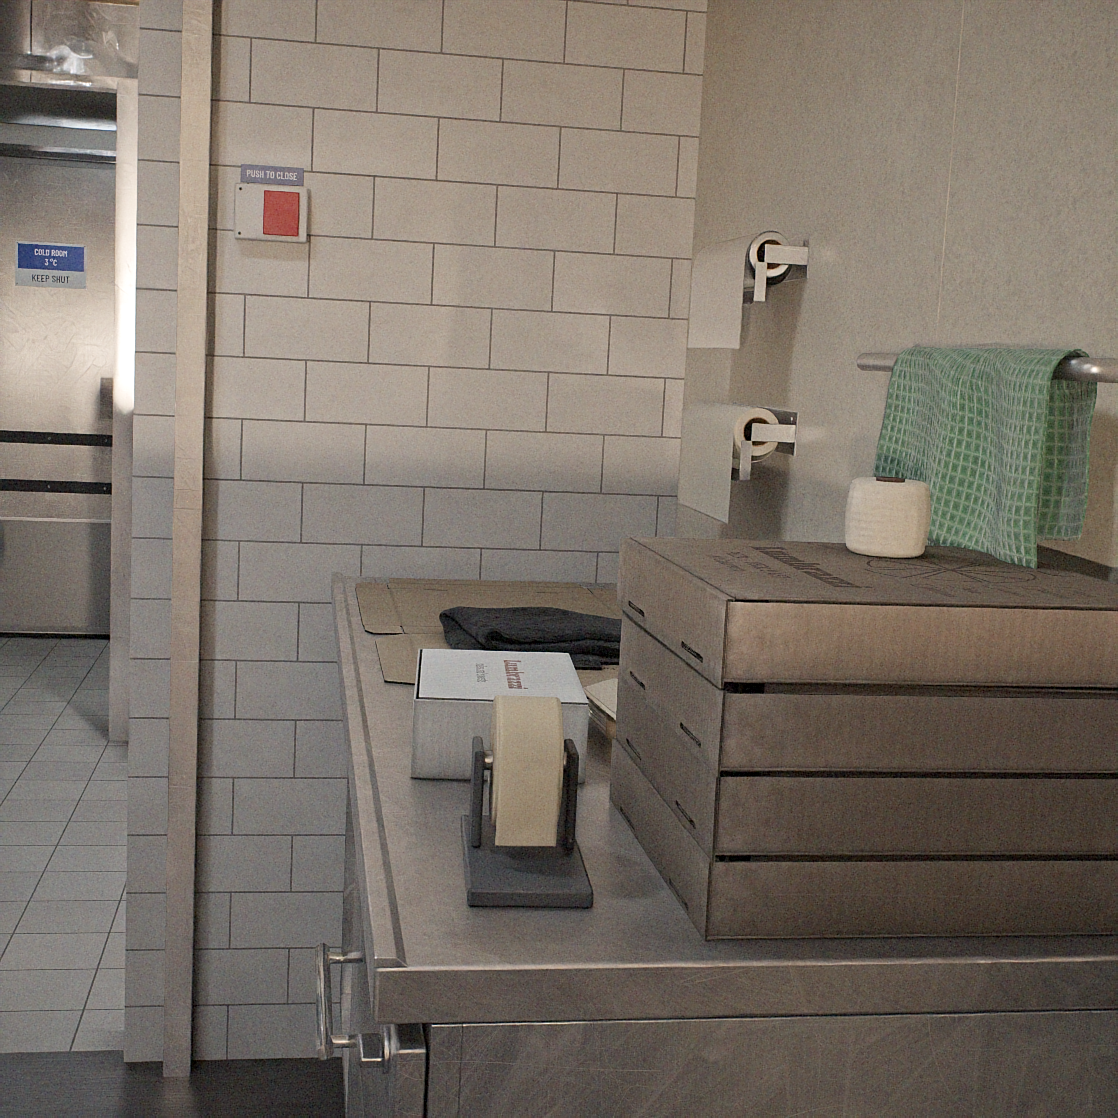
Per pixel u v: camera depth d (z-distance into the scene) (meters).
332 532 2.708
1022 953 1.066
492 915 1.086
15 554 6.474
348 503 2.706
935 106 1.689
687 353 2.754
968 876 1.084
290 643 2.723
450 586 2.570
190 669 2.639
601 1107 1.025
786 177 2.211
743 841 1.054
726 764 1.044
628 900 1.131
